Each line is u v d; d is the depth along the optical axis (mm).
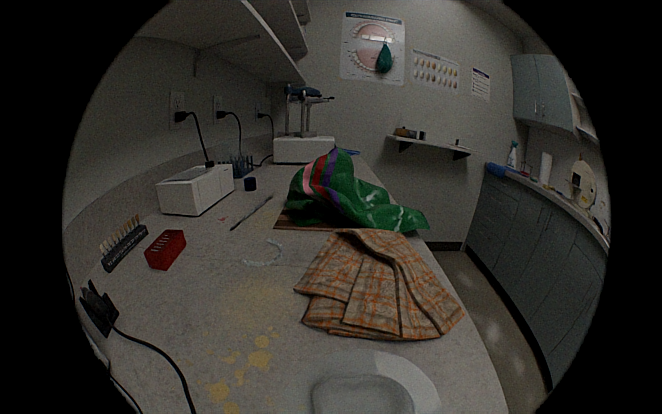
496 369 691
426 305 175
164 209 339
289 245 287
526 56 676
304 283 211
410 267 205
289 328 167
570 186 641
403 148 1325
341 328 157
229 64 599
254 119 1011
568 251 577
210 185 374
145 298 156
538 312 744
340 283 196
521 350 734
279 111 1282
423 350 146
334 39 1044
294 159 764
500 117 1240
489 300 1208
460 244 1808
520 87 972
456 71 1106
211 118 593
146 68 207
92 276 134
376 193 422
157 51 209
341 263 223
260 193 475
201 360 119
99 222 179
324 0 860
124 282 162
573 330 337
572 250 540
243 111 851
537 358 603
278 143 733
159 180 371
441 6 796
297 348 149
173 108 374
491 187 1395
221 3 168
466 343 146
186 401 78
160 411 52
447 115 1284
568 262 564
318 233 322
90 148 125
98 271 151
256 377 119
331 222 351
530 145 1270
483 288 1333
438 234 1751
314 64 1134
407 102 1258
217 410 83
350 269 216
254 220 349
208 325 153
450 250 1829
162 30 148
